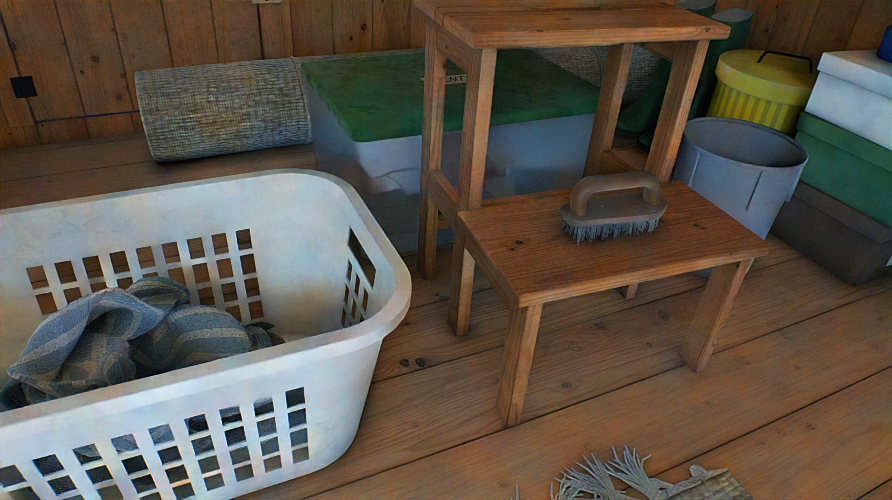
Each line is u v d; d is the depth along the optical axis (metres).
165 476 0.640
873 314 1.119
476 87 0.764
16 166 1.390
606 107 1.071
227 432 0.751
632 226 0.820
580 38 0.755
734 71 1.362
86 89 1.454
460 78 1.234
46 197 1.284
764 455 0.832
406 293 0.656
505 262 0.751
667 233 0.834
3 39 1.323
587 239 0.808
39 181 1.339
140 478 0.710
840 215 1.182
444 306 1.062
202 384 0.542
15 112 1.411
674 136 0.927
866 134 1.108
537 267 0.747
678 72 0.890
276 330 0.968
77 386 0.583
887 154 1.078
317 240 0.902
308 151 1.546
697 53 0.854
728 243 0.823
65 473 0.569
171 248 1.156
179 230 0.837
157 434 0.636
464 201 0.865
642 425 0.866
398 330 1.003
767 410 0.903
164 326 0.744
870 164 1.114
